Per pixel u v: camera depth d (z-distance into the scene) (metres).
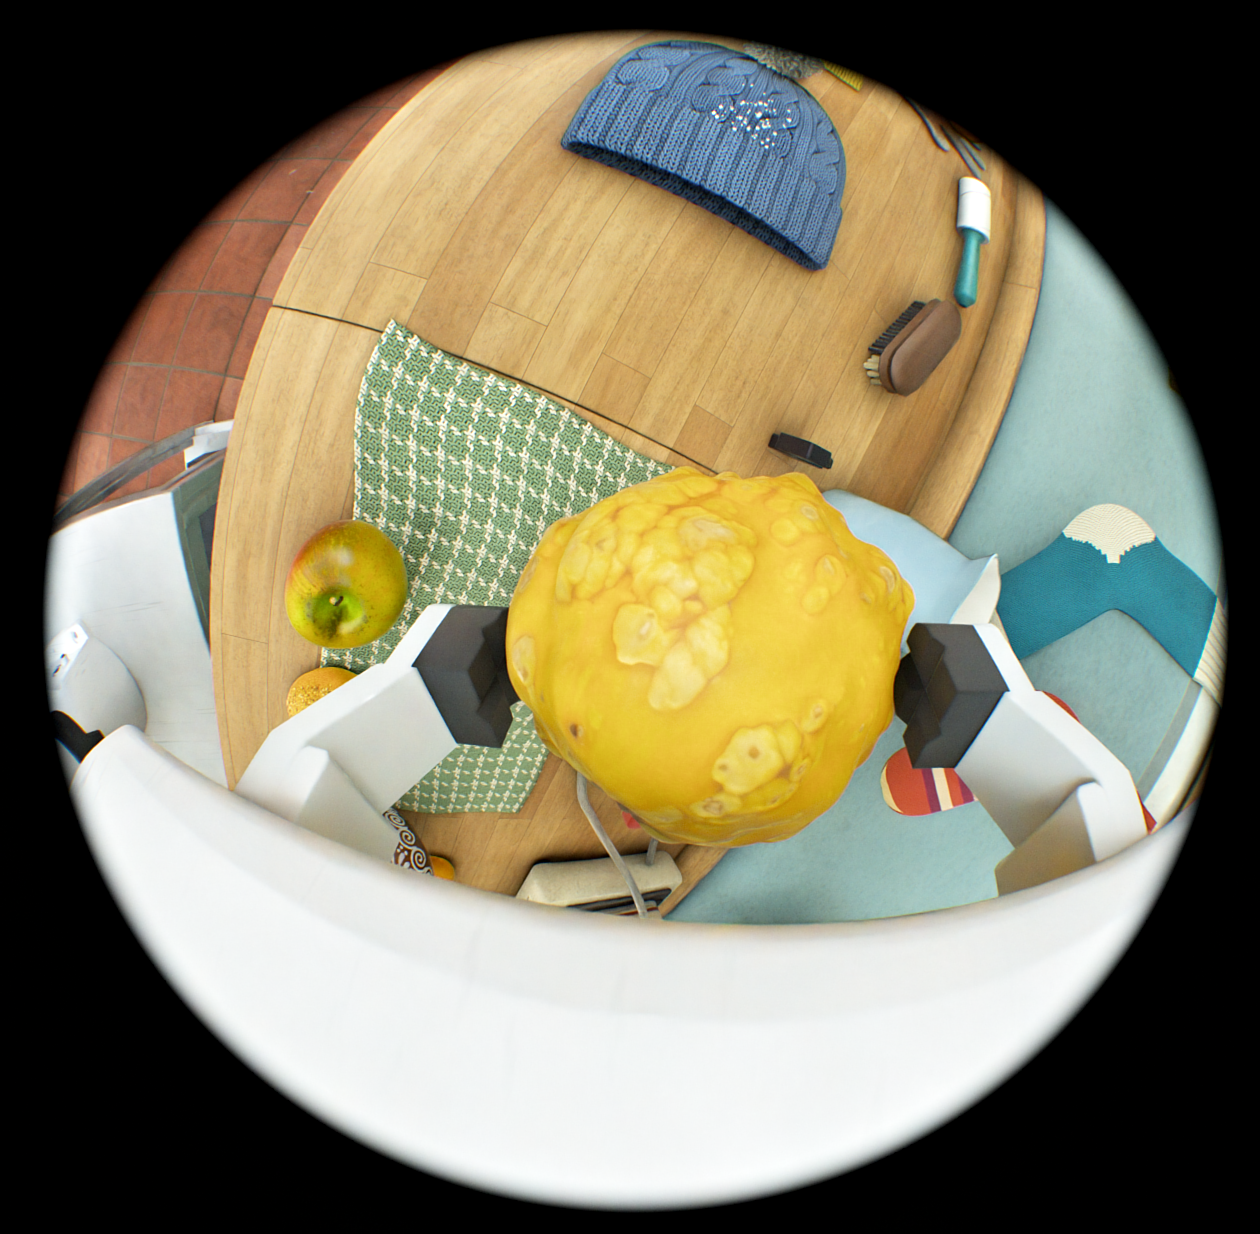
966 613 0.343
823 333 0.322
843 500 0.386
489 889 0.541
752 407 0.336
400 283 0.193
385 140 0.124
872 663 0.052
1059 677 0.329
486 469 0.280
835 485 0.418
